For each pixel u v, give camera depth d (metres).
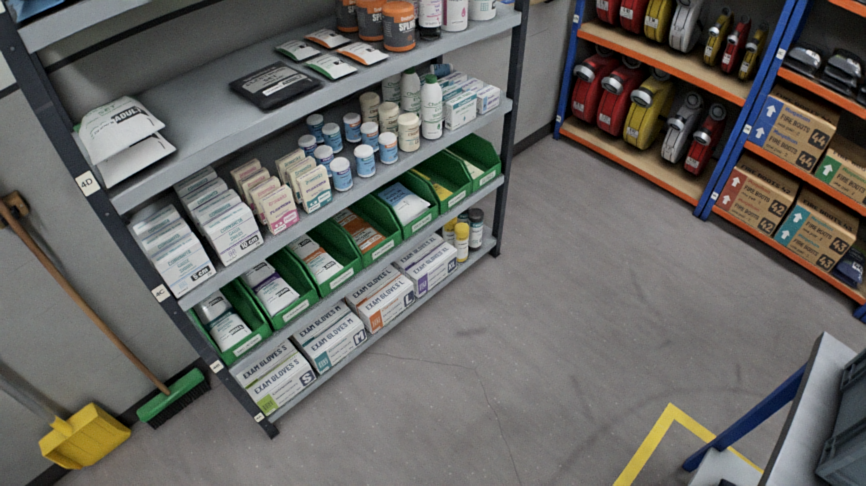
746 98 1.868
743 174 2.071
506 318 1.960
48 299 1.095
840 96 1.527
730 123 2.431
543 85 2.519
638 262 2.175
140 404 1.563
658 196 2.510
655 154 2.618
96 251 1.155
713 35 1.876
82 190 0.683
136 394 1.526
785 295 2.031
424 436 1.612
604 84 2.365
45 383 1.196
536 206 2.434
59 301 1.127
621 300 2.023
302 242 1.505
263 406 1.467
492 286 2.075
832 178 1.732
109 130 0.712
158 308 1.430
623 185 2.567
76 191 1.028
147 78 1.028
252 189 1.073
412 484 1.494
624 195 2.508
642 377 1.763
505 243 2.252
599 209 2.426
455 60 1.877
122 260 1.238
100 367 1.346
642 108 2.346
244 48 1.158
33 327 1.090
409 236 1.582
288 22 1.243
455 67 1.903
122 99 0.775
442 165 1.754
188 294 0.992
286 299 1.335
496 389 1.740
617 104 2.430
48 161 0.932
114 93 0.982
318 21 1.273
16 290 1.004
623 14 2.145
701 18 2.068
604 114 2.520
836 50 1.599
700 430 1.599
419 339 1.889
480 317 1.964
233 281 1.341
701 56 2.157
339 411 1.670
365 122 1.418
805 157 1.785
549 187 2.541
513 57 1.451
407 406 1.691
